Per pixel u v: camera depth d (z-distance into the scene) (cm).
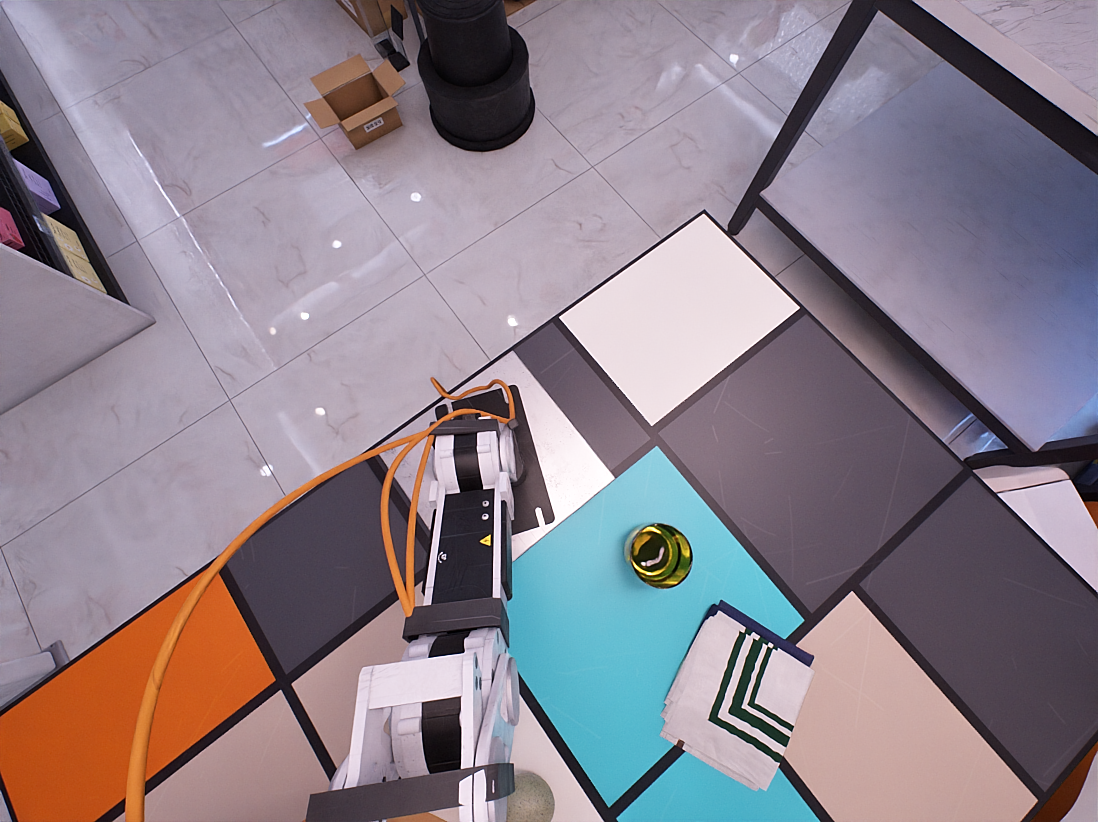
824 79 104.3
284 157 173.3
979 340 125.7
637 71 183.6
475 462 43.4
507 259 160.5
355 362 150.4
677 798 52.8
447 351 151.2
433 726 26.4
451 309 155.4
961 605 58.2
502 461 45.3
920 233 135.1
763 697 54.0
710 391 66.2
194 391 148.1
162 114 179.5
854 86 180.6
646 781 53.3
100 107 180.7
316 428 144.4
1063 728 54.4
